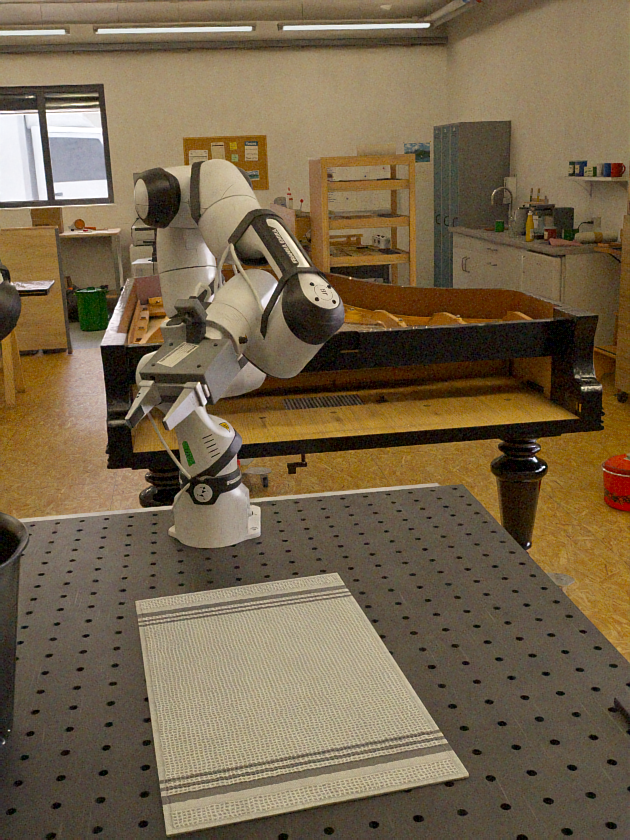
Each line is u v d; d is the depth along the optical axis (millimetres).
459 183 8800
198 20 9965
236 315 1385
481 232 8037
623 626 3104
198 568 1709
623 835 1002
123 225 10519
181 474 1800
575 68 7265
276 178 10630
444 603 1539
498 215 8935
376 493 2060
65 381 7058
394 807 1058
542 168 8059
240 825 1039
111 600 1595
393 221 6119
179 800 1079
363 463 4880
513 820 1030
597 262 6440
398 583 1618
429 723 1208
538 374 3186
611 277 6484
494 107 9130
